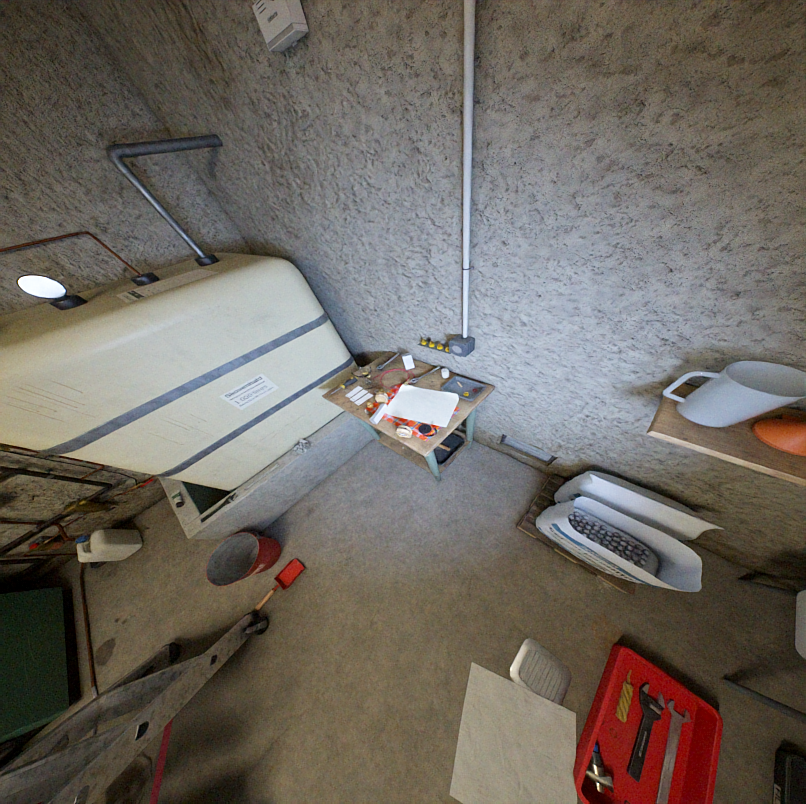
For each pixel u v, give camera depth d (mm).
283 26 466
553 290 605
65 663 1149
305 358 1184
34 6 709
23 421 658
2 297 916
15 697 981
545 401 958
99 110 857
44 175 849
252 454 1268
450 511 1434
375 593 1211
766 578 1048
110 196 961
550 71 358
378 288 997
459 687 961
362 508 1524
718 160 338
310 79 541
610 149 384
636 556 908
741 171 336
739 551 1012
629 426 807
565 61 344
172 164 1028
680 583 759
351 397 1141
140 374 779
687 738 810
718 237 392
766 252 377
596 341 645
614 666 893
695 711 844
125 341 716
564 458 1218
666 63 306
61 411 698
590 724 840
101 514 1549
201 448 1054
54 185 871
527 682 943
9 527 1271
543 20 329
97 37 791
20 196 839
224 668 1099
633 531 917
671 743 805
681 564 804
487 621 1081
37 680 1053
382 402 1069
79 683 1135
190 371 872
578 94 360
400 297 963
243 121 729
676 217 401
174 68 721
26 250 899
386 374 1226
